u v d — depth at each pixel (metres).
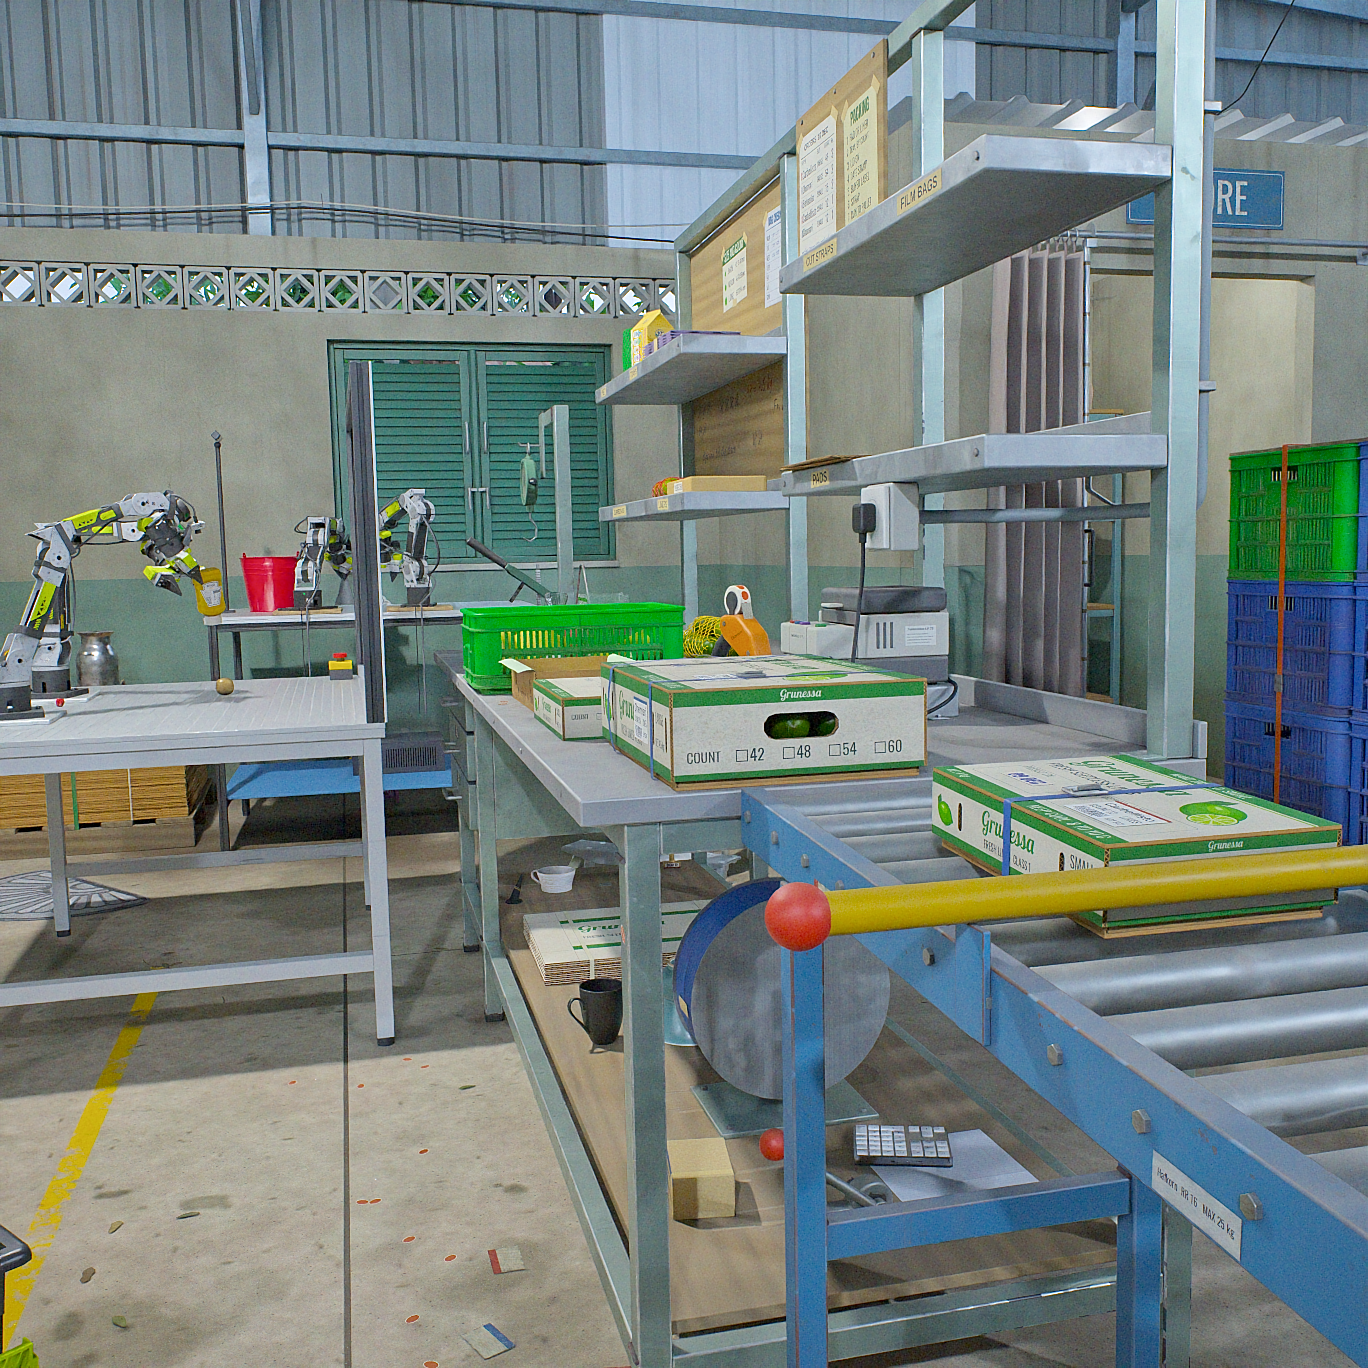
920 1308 1.639
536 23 6.511
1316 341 4.828
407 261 6.335
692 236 3.627
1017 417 4.400
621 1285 1.705
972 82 7.068
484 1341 1.935
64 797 5.217
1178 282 1.575
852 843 1.276
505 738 2.117
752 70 6.779
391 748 5.591
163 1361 1.907
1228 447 6.171
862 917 0.893
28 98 5.997
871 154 2.390
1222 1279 2.058
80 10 6.015
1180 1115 0.708
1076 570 4.474
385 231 6.442
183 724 3.081
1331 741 2.993
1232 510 3.274
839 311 5.070
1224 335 6.161
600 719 1.919
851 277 2.091
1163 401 1.599
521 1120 2.691
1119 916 0.977
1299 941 0.976
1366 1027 0.863
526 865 4.891
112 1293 2.087
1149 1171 0.739
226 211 6.096
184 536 3.459
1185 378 1.589
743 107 6.810
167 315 6.103
